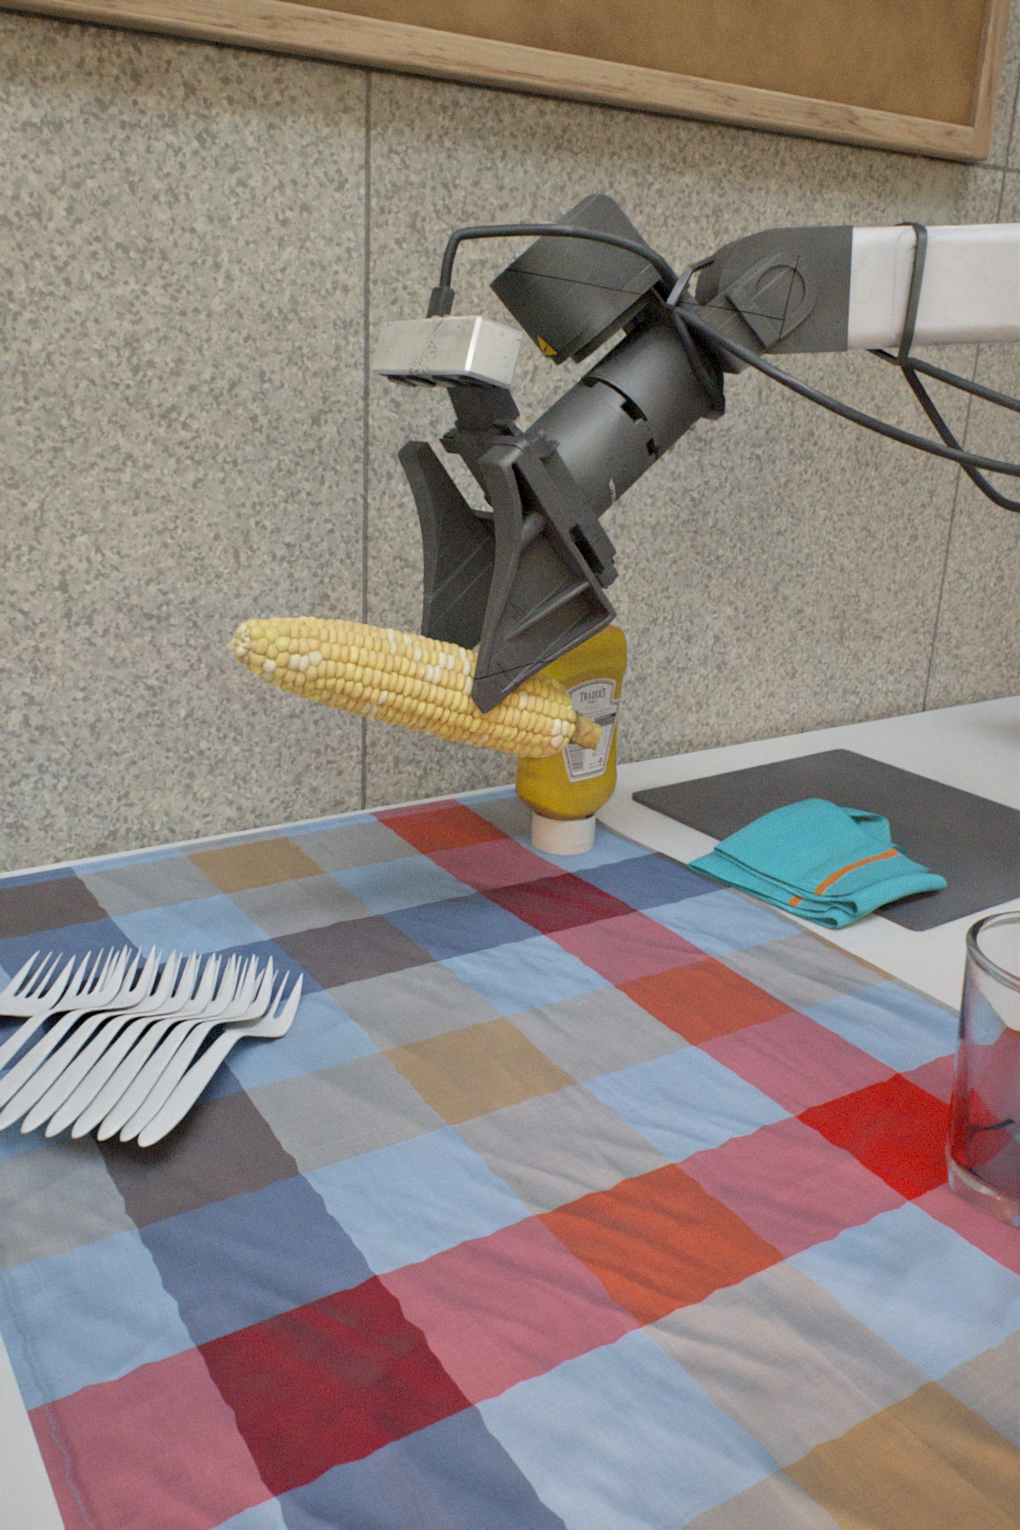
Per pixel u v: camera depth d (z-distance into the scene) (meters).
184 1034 0.566
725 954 0.706
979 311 0.626
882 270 0.611
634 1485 0.376
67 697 0.782
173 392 0.763
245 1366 0.413
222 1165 0.511
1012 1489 0.379
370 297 0.812
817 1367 0.421
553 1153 0.527
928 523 1.156
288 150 0.758
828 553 1.099
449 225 0.826
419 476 0.637
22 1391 0.400
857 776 0.999
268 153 0.752
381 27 0.744
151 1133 0.494
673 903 0.767
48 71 0.679
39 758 0.784
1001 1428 0.401
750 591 1.063
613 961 0.692
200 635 0.816
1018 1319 0.446
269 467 0.809
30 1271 0.450
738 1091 0.577
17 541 0.740
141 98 0.707
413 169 0.802
